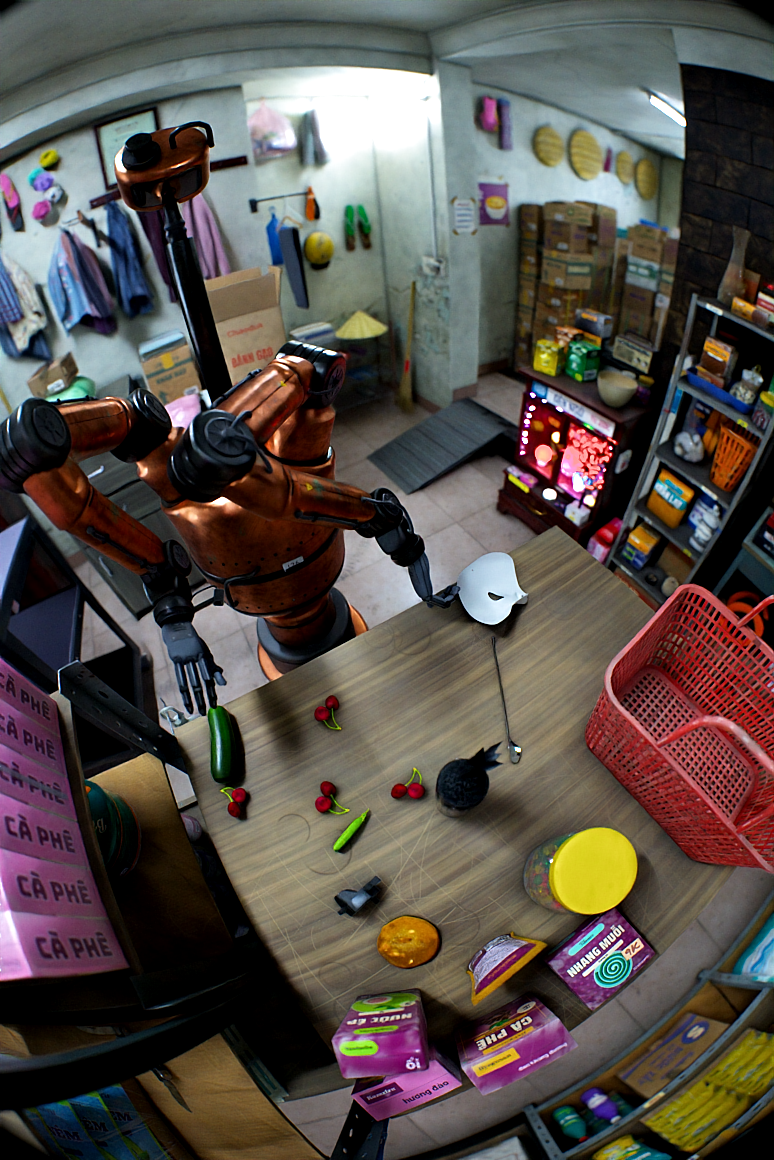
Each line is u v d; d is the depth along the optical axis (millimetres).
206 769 643
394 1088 227
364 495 645
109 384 1879
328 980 400
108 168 1079
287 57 876
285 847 551
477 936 434
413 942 429
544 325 2845
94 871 307
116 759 1431
